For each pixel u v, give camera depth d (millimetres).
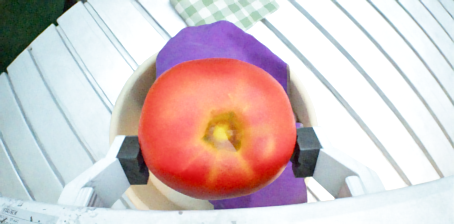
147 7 335
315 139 99
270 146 83
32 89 304
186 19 321
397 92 325
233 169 83
